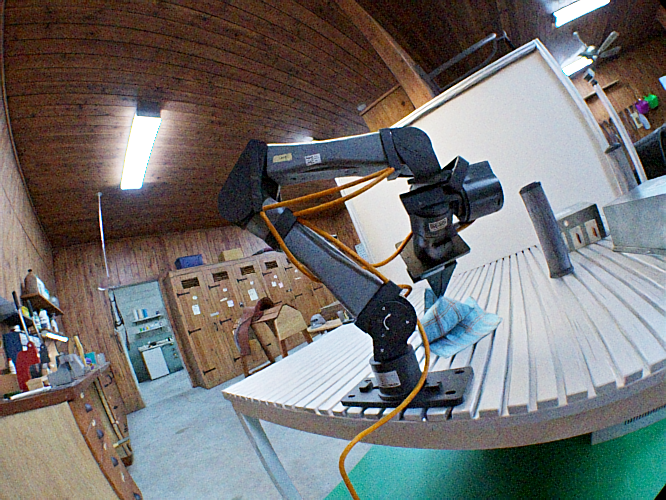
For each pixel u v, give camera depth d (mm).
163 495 943
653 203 189
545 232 432
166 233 4452
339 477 983
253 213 348
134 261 3855
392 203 1288
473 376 274
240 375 3906
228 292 4381
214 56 1620
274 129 2939
